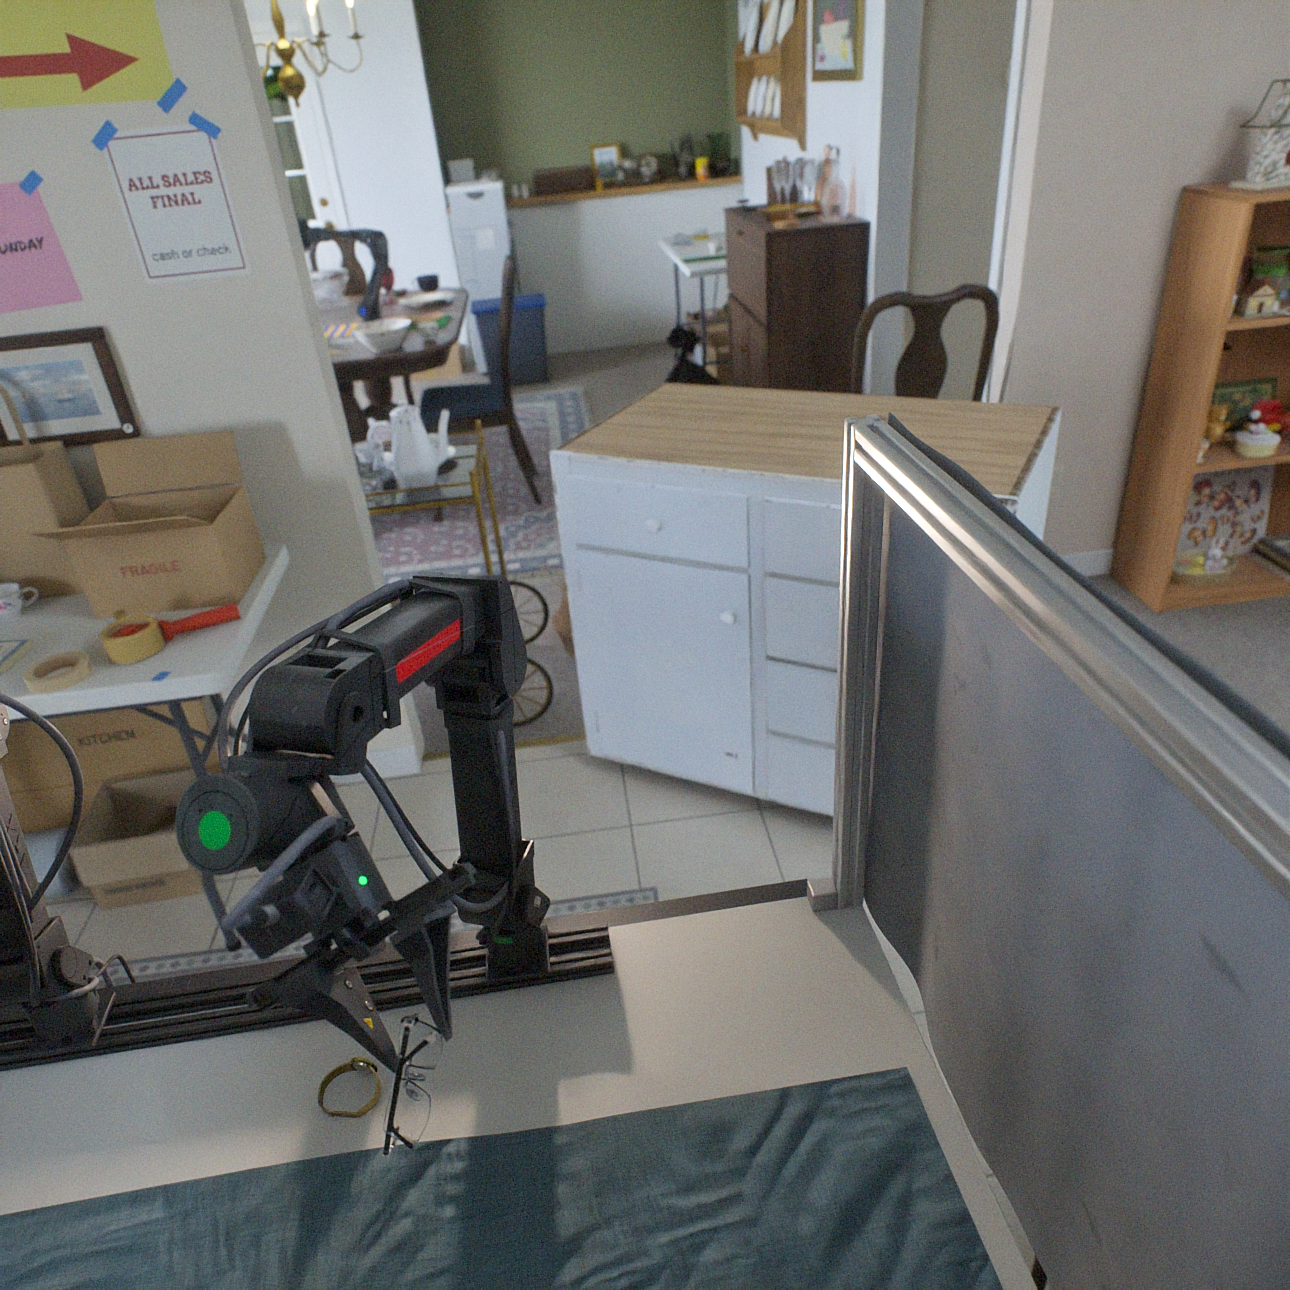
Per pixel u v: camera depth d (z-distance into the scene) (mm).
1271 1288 480
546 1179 876
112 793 2455
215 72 1838
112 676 1798
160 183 1920
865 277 4178
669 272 6601
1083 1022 648
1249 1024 477
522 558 3857
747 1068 956
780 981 1044
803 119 4741
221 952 2174
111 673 1809
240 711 2550
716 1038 989
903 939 1040
